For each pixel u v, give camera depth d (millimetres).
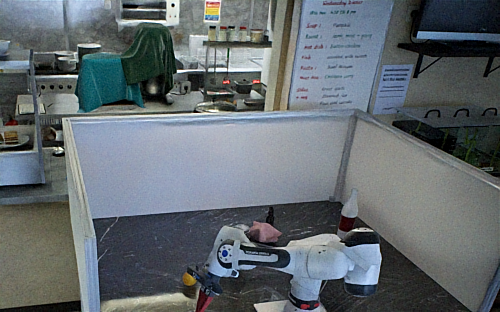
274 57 2911
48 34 6143
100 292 2236
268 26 5530
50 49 6235
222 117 2695
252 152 2873
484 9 2798
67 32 6176
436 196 2352
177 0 5865
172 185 2857
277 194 3062
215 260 1805
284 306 2048
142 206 2880
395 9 2874
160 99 4837
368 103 3128
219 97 4967
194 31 6518
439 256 2371
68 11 6065
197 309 1888
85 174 2697
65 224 3090
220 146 2805
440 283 2382
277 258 1601
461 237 2230
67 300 3383
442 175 2303
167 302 2190
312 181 3075
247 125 2780
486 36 2875
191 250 2580
